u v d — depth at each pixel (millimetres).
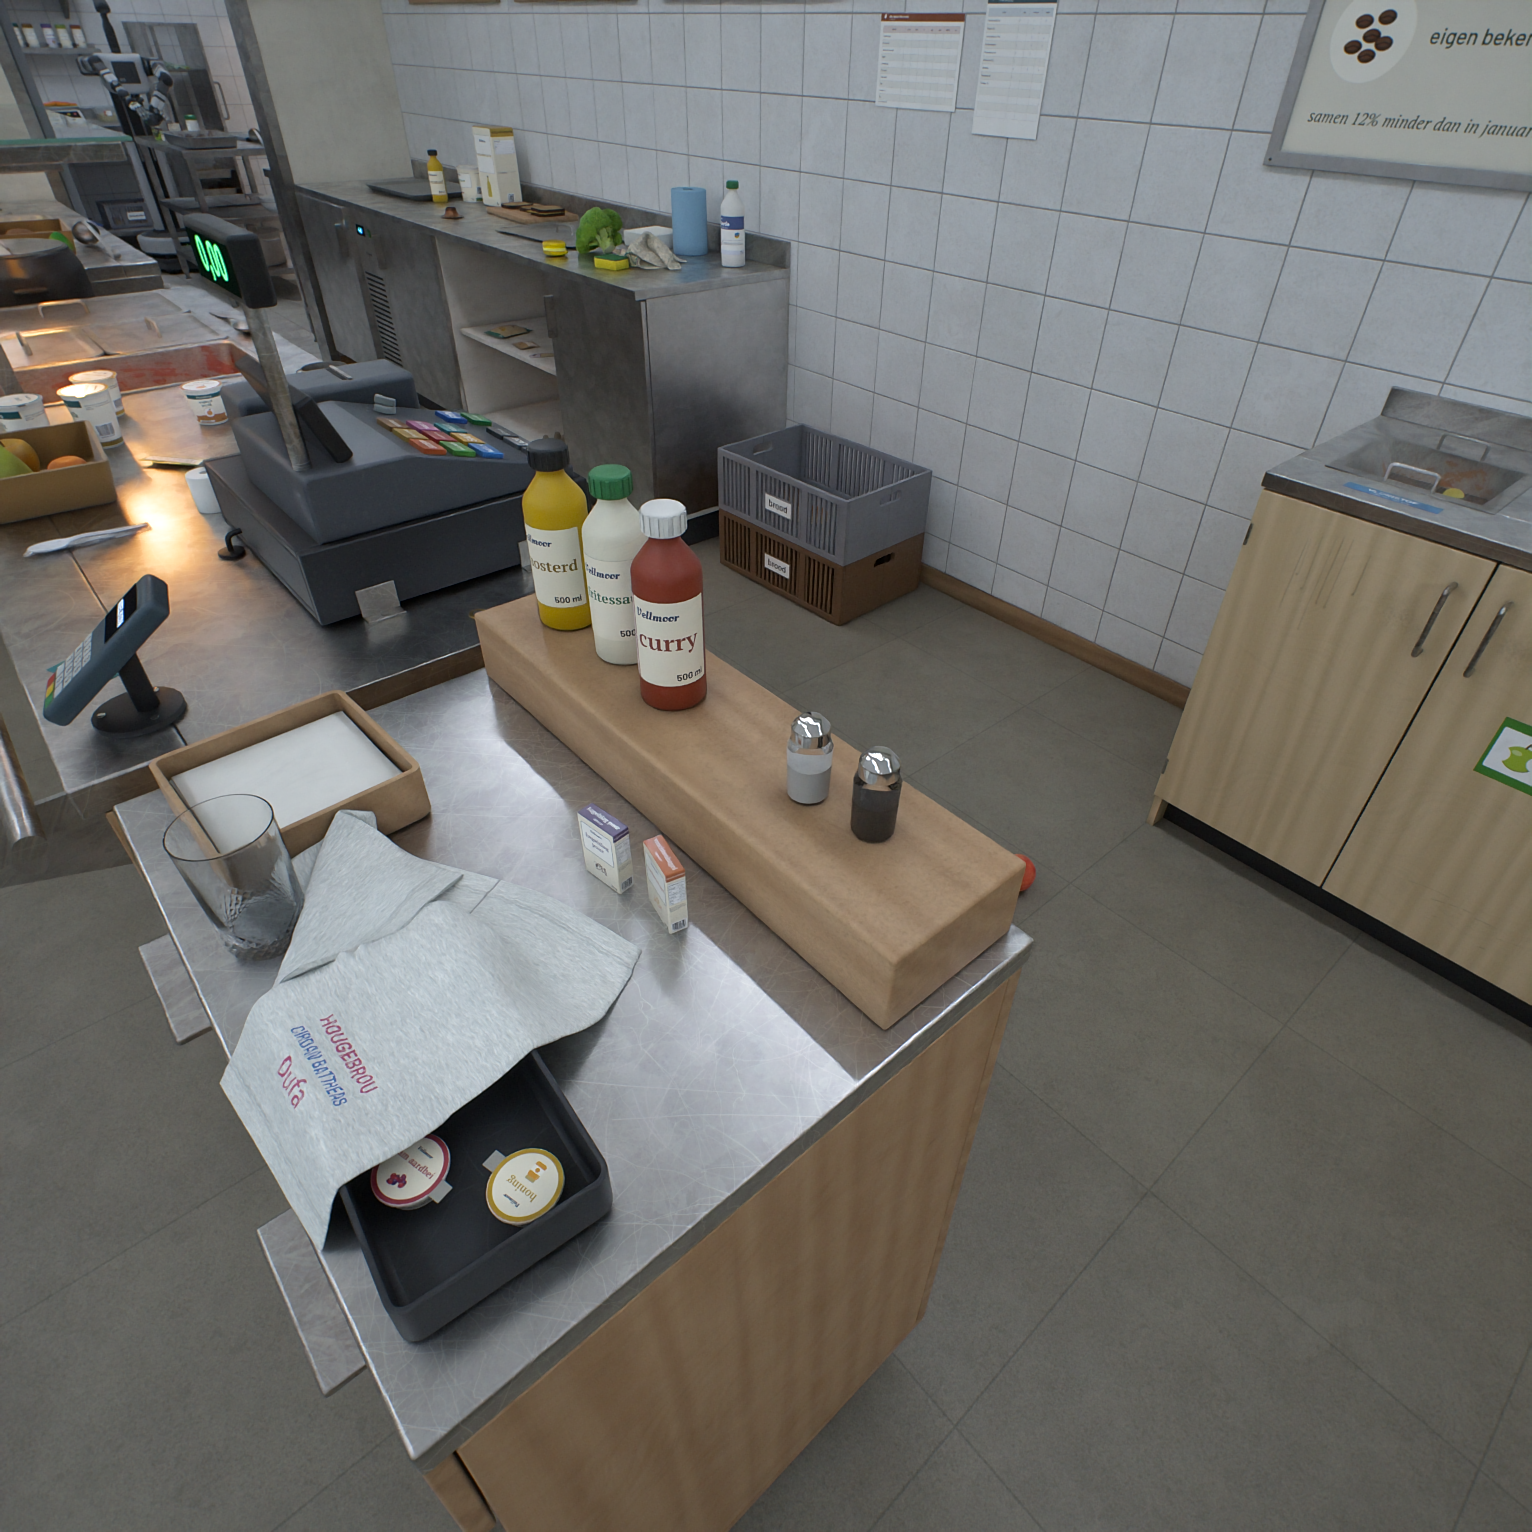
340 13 4370
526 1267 565
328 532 1122
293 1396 1273
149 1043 1706
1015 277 2517
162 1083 1642
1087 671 2805
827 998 737
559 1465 634
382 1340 538
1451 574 1543
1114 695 2704
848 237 2891
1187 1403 1293
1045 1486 1215
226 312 2456
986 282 2592
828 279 3020
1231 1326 1372
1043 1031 1774
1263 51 1898
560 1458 629
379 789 839
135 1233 1438
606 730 887
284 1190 602
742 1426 905
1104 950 1937
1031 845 2186
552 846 867
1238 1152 1589
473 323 3957
